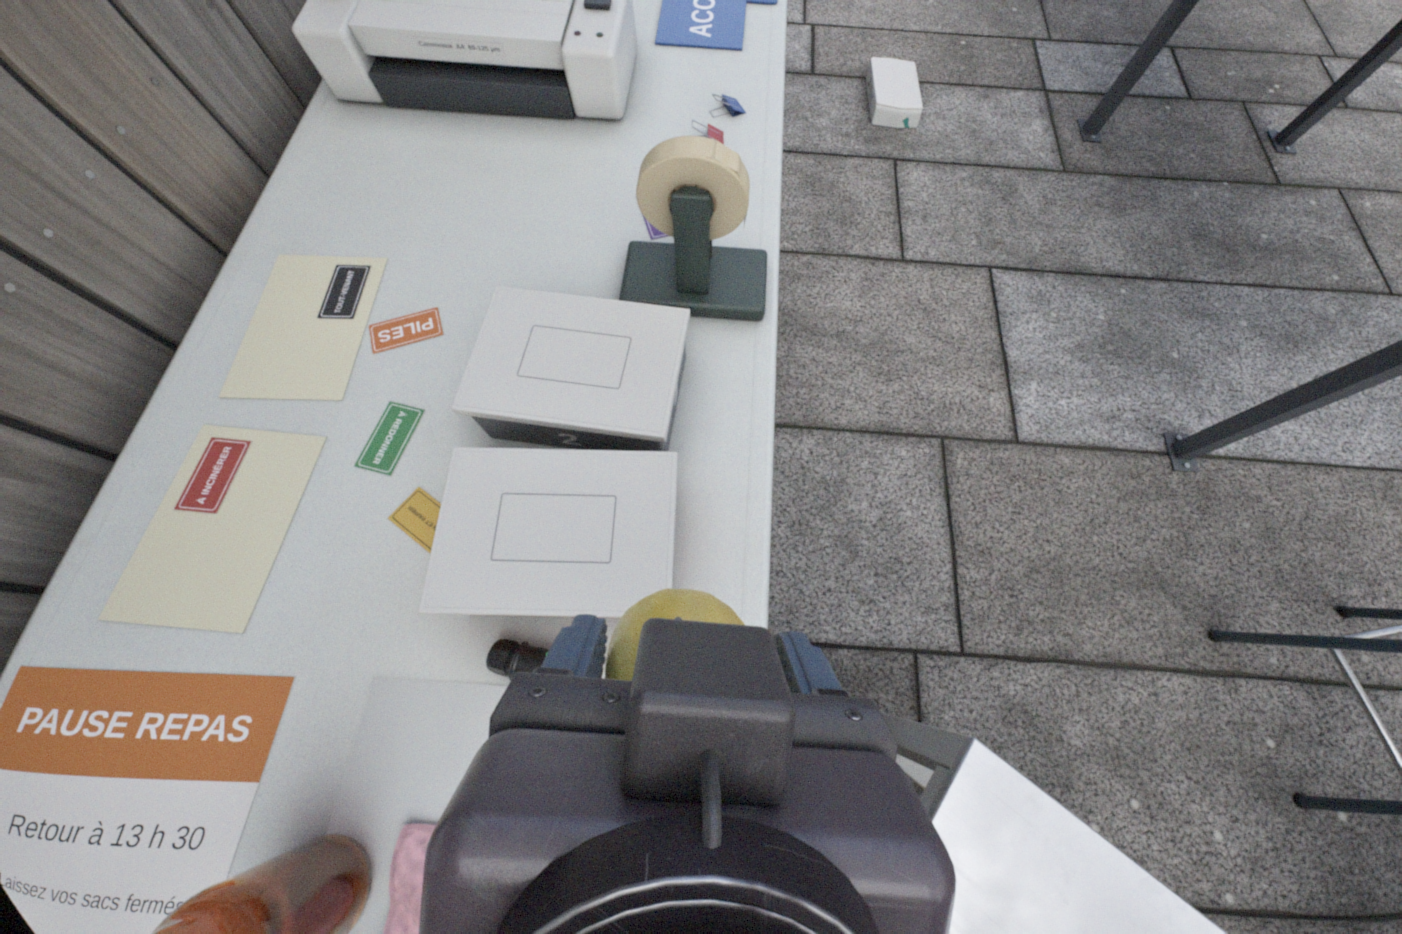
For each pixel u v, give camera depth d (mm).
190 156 577
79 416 496
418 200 633
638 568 405
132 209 526
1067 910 458
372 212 624
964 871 465
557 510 420
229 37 612
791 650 185
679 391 545
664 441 454
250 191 649
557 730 122
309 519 485
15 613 462
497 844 93
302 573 467
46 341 468
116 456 533
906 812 108
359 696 432
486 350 473
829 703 144
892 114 1733
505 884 91
